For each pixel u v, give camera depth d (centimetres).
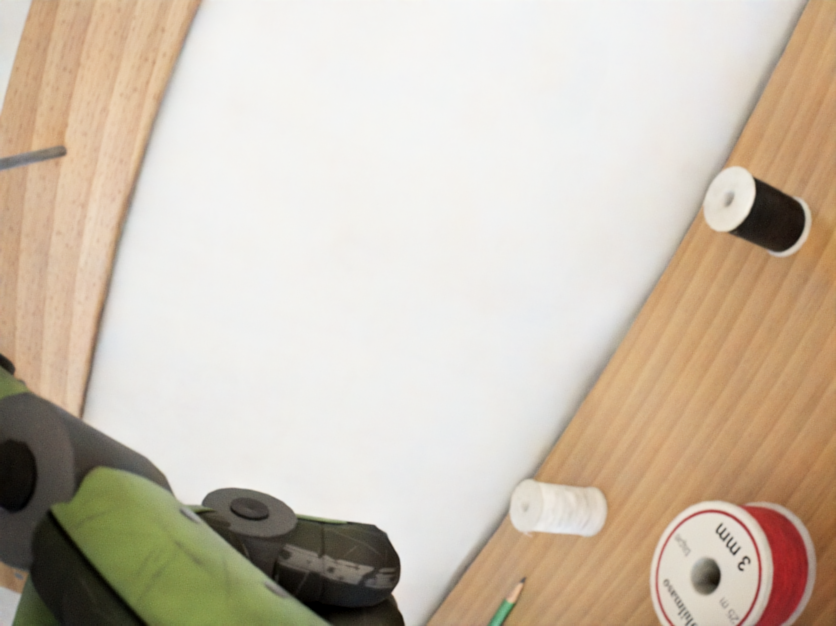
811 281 27.2
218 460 32.3
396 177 30.8
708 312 31.8
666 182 35.8
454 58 30.0
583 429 36.1
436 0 29.0
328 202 30.1
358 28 28.2
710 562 22.6
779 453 24.8
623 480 31.7
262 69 27.4
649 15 32.5
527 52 31.0
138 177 26.7
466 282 33.7
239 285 29.9
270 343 31.3
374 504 36.6
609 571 29.4
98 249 25.1
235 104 27.4
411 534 38.4
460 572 41.1
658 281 36.0
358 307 32.2
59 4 21.7
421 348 34.1
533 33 30.9
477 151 31.8
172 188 27.4
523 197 33.3
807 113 31.1
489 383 36.2
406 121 30.2
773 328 28.0
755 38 34.9
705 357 30.8
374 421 34.7
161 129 26.5
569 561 32.0
